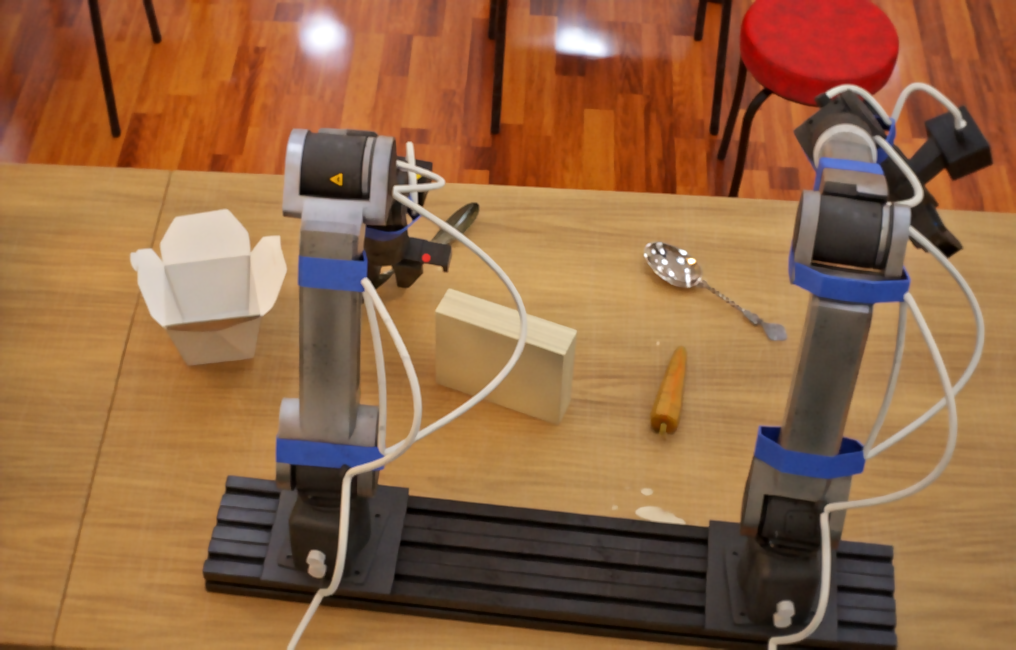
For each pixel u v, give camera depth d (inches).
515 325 66.68
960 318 74.05
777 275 75.52
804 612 60.51
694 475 67.91
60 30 142.02
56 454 67.77
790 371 71.73
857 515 66.75
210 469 67.49
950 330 73.55
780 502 57.81
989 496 67.51
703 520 66.43
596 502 66.90
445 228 60.92
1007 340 73.24
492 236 76.70
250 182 78.70
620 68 140.22
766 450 57.03
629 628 62.29
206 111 135.35
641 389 70.87
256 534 63.58
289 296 73.92
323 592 59.91
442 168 131.47
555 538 63.82
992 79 140.79
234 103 136.08
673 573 63.19
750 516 57.84
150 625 62.54
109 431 68.64
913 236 56.70
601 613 61.63
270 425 69.08
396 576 62.77
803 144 62.03
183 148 132.34
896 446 69.14
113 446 68.13
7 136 132.89
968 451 69.04
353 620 62.96
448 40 142.13
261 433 68.79
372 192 55.28
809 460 56.31
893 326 73.62
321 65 139.53
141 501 66.34
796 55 113.31
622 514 66.54
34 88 136.88
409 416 69.59
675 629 61.66
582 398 70.46
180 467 67.52
